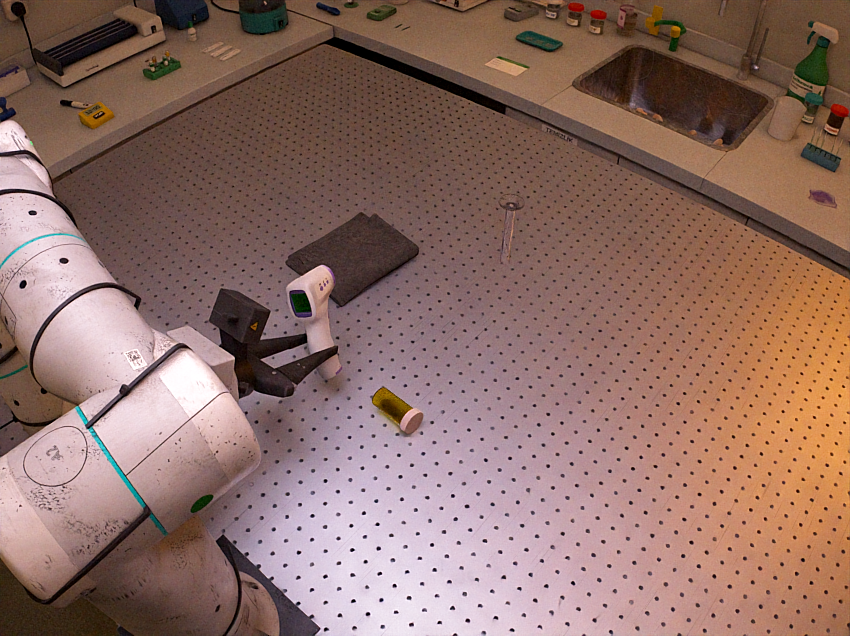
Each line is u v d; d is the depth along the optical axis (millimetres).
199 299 1145
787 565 812
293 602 793
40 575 386
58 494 398
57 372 475
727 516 866
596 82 1771
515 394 1011
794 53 1659
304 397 1006
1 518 380
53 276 495
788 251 1241
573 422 976
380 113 1560
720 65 1791
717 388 1015
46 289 488
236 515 872
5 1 1641
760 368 1041
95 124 1546
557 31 1903
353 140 1480
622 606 787
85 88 1702
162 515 439
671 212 1313
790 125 1484
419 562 831
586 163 1424
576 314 1122
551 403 999
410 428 952
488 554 838
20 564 378
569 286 1167
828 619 755
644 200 1338
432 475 917
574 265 1204
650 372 1038
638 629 771
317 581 812
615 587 804
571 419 979
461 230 1268
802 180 1410
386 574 820
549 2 1923
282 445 948
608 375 1034
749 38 1726
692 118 1874
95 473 411
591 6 1988
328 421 977
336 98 1612
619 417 981
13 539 378
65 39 1867
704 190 1419
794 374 1032
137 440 428
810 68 1555
